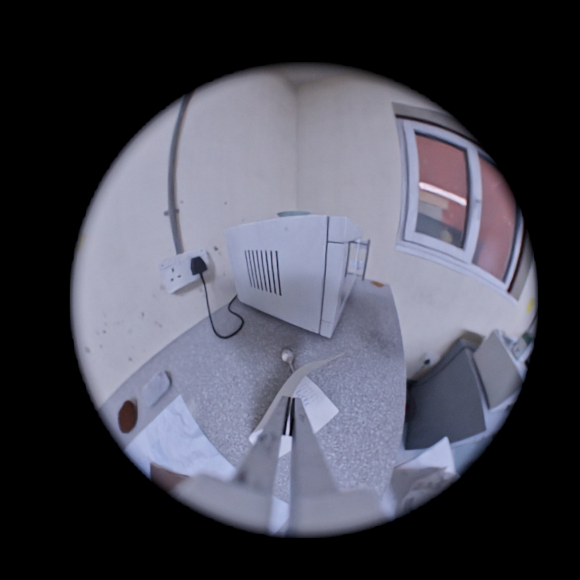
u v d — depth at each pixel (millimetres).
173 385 149
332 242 187
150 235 142
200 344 265
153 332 195
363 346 277
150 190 86
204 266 275
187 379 174
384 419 130
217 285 389
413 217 448
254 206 415
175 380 161
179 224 207
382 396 167
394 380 189
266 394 185
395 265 546
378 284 575
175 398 128
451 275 374
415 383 740
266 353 266
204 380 185
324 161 431
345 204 525
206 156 158
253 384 200
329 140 340
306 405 160
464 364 296
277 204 519
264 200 444
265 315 385
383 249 544
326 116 231
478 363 203
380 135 214
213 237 321
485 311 255
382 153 280
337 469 74
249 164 296
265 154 321
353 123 220
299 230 201
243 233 267
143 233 122
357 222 546
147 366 152
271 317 378
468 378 223
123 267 94
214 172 215
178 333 276
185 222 220
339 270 202
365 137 257
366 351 264
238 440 106
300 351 274
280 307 324
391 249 521
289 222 201
